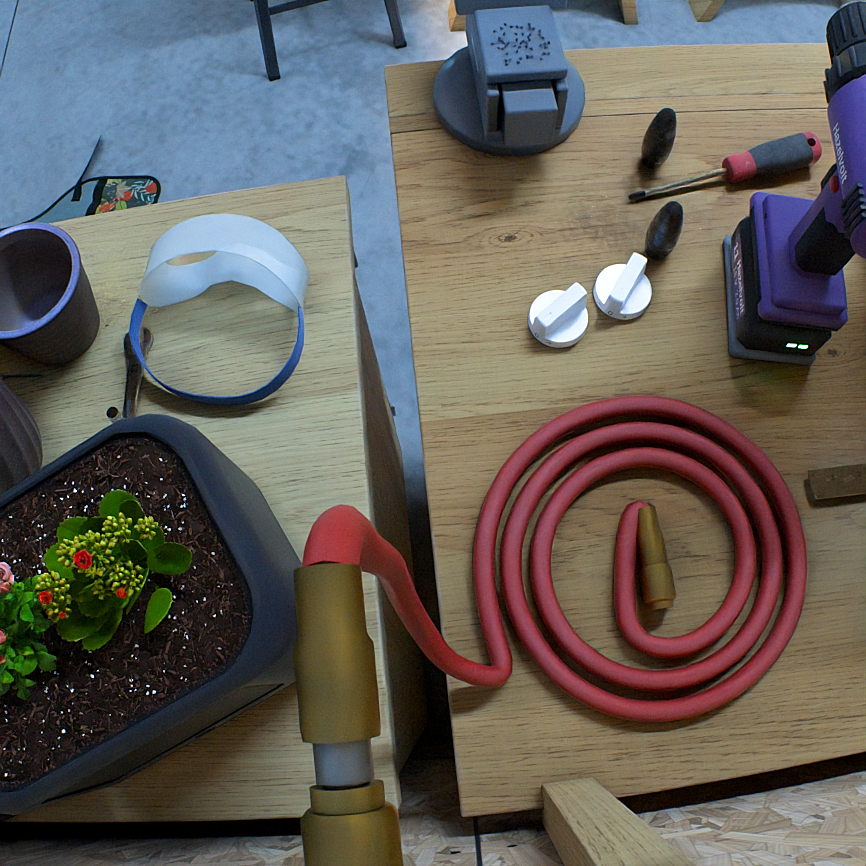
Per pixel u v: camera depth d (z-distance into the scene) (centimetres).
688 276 63.5
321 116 181.2
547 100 58.6
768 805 48.4
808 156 64.2
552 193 66.5
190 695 40.6
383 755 57.3
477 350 62.1
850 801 45.0
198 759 57.6
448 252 65.0
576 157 67.7
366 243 168.8
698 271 63.6
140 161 179.9
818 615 54.2
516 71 57.9
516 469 57.3
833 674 52.8
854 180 40.4
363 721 17.8
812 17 187.9
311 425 66.0
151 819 56.1
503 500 56.8
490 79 58.3
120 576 38.1
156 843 56.5
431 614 143.4
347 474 64.5
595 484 58.3
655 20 188.2
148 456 45.5
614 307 61.1
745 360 60.9
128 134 183.1
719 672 52.2
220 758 57.6
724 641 54.1
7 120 187.8
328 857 16.4
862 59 41.5
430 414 60.6
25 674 39.0
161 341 69.2
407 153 68.5
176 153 180.0
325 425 65.9
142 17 197.1
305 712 17.9
